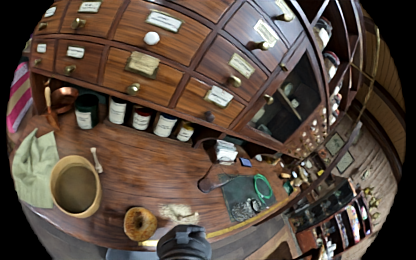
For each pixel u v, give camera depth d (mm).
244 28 174
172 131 516
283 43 200
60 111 180
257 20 159
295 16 136
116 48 144
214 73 241
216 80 254
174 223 255
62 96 218
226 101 298
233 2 133
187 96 267
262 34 183
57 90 180
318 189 1476
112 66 166
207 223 302
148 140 430
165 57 199
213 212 347
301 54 223
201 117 320
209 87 263
